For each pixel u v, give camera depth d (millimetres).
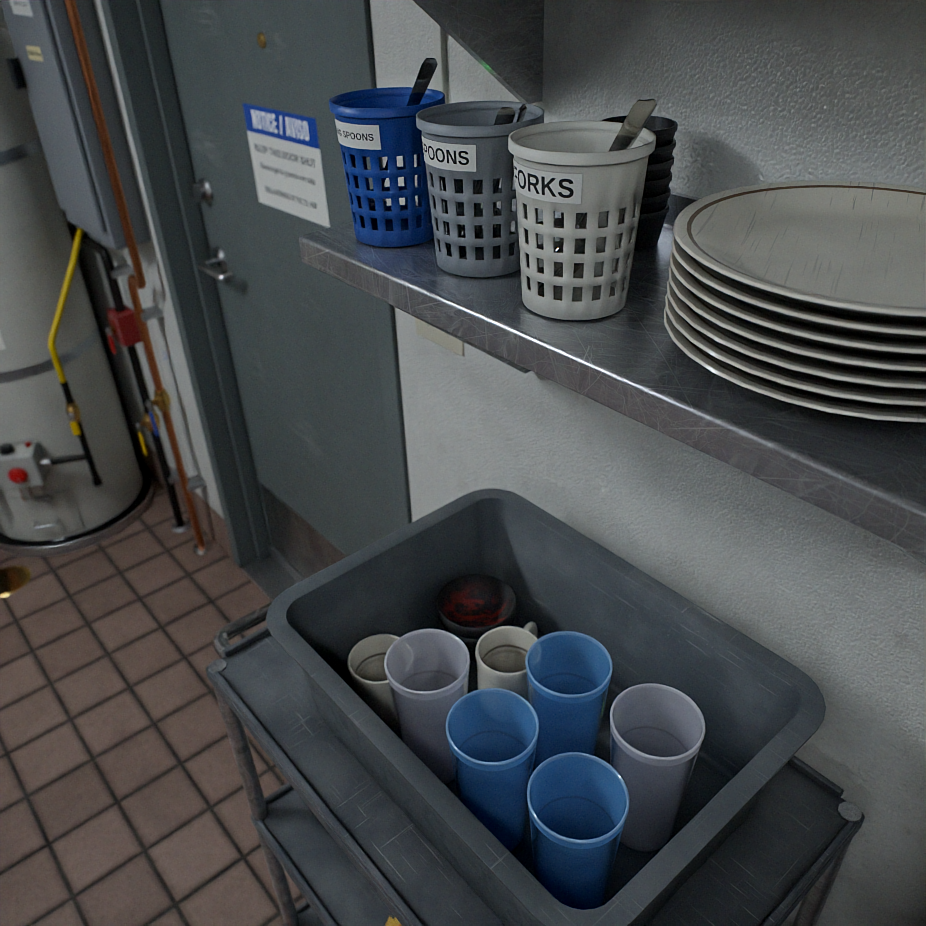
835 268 539
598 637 1062
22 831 1856
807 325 519
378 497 1879
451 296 719
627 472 1058
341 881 1220
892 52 636
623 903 663
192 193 1937
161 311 2235
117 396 2756
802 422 526
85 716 2124
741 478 918
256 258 1888
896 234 591
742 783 750
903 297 497
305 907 1528
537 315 679
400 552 1063
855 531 830
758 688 882
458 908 840
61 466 2564
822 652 924
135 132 1874
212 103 1761
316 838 1280
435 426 1378
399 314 1330
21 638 2367
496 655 1055
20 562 2654
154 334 2370
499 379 1191
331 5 1315
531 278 664
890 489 464
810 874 844
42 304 2338
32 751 2037
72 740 2062
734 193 639
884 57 642
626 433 1032
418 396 1382
